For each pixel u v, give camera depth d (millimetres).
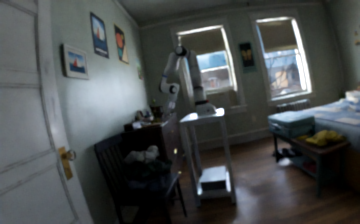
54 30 1049
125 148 1639
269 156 2541
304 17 3251
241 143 3490
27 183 547
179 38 3640
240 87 3465
